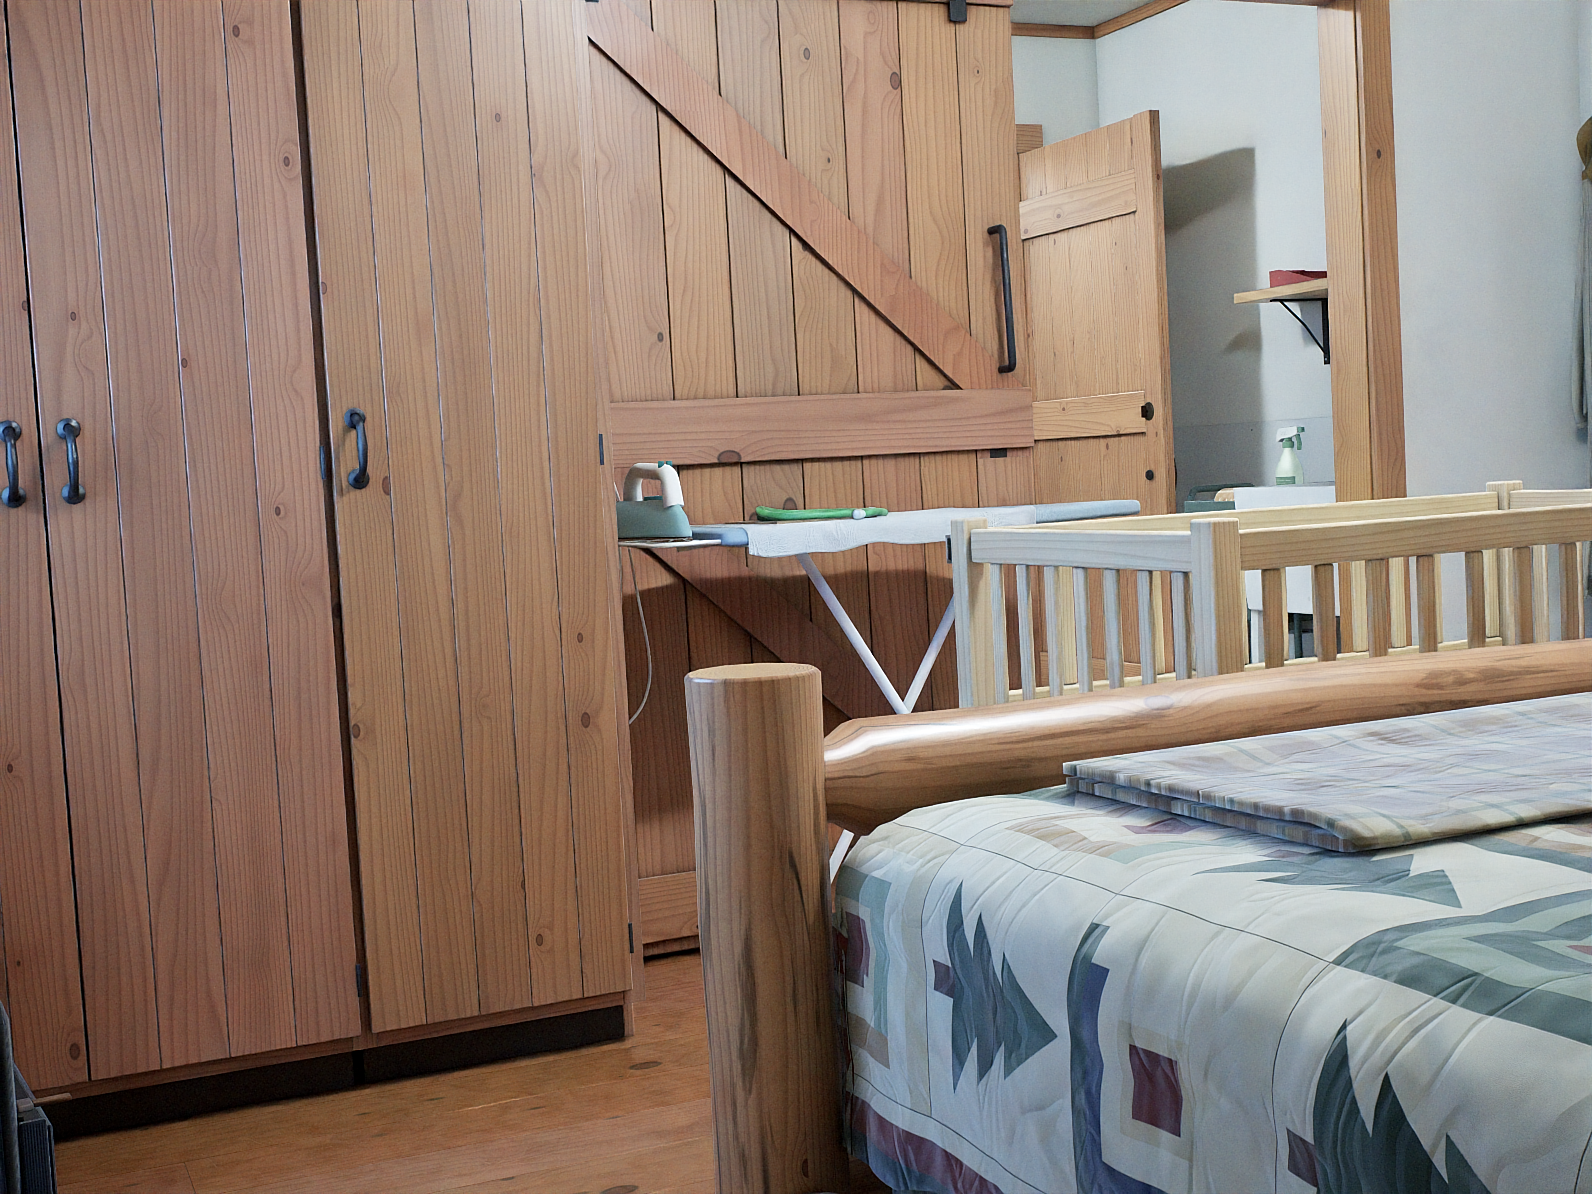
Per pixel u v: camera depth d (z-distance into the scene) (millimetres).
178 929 2970
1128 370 6149
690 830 3912
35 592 2869
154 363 2928
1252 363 6206
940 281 4105
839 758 1750
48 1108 2990
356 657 3068
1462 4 4736
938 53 4085
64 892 2900
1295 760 1706
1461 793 1509
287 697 3026
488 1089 3126
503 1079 3174
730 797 1690
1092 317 6317
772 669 1738
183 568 2955
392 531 3085
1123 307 6148
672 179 3850
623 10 3781
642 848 3871
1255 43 6071
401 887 3110
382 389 3071
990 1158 1493
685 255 3867
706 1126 2892
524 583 3177
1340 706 1954
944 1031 1555
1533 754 1674
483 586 3149
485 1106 3041
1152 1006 1266
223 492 2976
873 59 4023
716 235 3893
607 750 3245
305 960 3051
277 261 2997
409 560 3097
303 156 3027
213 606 2975
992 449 4171
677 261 3860
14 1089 1763
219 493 2973
